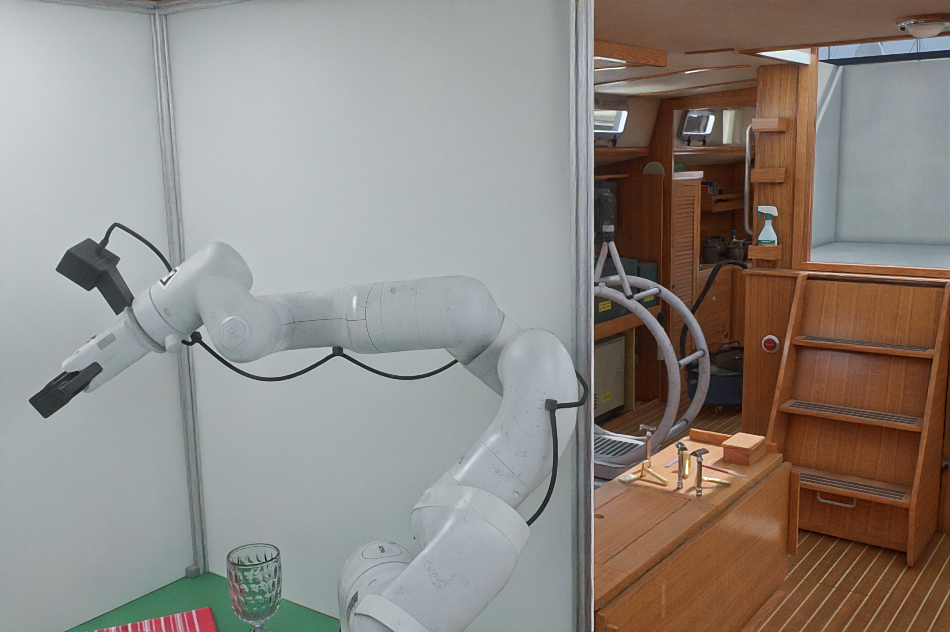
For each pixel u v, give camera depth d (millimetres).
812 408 3778
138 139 1559
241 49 1469
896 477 3649
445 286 1057
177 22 1549
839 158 4980
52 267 1452
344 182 1383
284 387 1532
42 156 1424
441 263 1300
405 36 1275
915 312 3701
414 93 1281
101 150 1505
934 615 3132
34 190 1418
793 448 3901
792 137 4025
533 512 1272
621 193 5790
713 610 2207
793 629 3062
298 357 1501
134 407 1595
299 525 1564
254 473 1613
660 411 5669
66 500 1505
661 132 5627
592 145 1136
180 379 1663
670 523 2130
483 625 1357
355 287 1087
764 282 4098
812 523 3808
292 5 1390
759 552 2437
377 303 1059
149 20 1557
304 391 1505
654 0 2258
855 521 3713
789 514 2606
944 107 4636
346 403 1453
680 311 4008
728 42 3169
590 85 1120
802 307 3967
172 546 1685
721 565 2224
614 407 5478
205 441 1680
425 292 1056
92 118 1487
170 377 1651
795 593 3310
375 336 1062
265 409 1569
